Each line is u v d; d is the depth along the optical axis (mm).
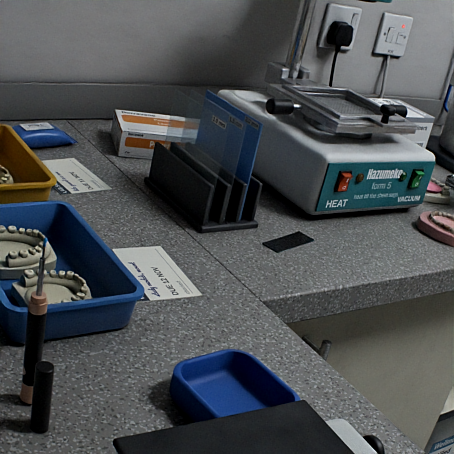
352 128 1003
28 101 1115
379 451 539
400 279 922
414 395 1182
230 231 930
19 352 627
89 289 699
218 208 918
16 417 555
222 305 770
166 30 1200
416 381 1162
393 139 1102
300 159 1000
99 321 666
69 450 538
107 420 577
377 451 539
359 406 664
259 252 895
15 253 713
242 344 714
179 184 940
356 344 1012
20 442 532
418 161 1067
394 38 1476
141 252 830
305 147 992
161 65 1228
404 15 1471
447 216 1090
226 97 1126
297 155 1004
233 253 879
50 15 1077
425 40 1540
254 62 1329
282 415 492
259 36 1306
